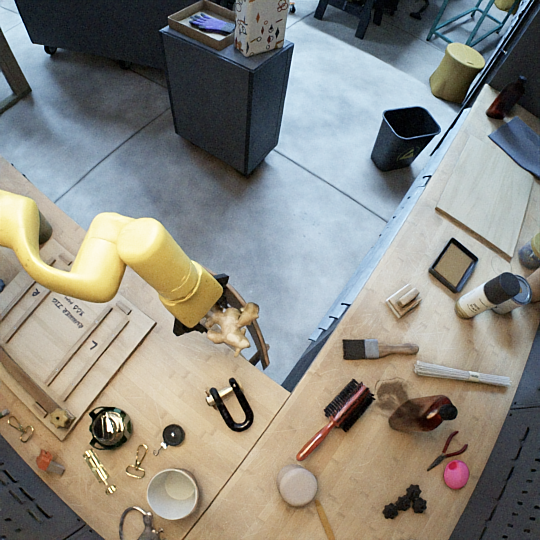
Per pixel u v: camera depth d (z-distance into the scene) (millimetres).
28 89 2342
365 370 843
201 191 2125
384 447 773
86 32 2166
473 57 2458
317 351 1097
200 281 572
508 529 562
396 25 3209
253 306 691
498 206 1084
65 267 850
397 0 3163
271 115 1813
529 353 898
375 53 2926
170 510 619
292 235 2064
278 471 733
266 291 1911
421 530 699
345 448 766
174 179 2142
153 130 2290
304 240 2059
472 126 1256
